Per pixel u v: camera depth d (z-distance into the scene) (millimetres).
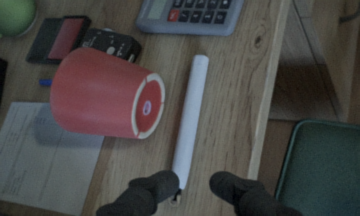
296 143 634
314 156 606
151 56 506
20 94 610
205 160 404
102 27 581
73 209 461
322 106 976
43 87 590
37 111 571
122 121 395
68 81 403
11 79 639
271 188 1101
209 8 471
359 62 1130
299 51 751
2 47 693
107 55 432
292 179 608
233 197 206
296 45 733
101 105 395
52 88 406
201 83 431
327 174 585
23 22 650
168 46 498
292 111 1058
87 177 471
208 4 471
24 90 610
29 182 516
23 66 638
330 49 799
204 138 415
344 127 612
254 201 188
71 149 504
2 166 557
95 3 614
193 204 390
